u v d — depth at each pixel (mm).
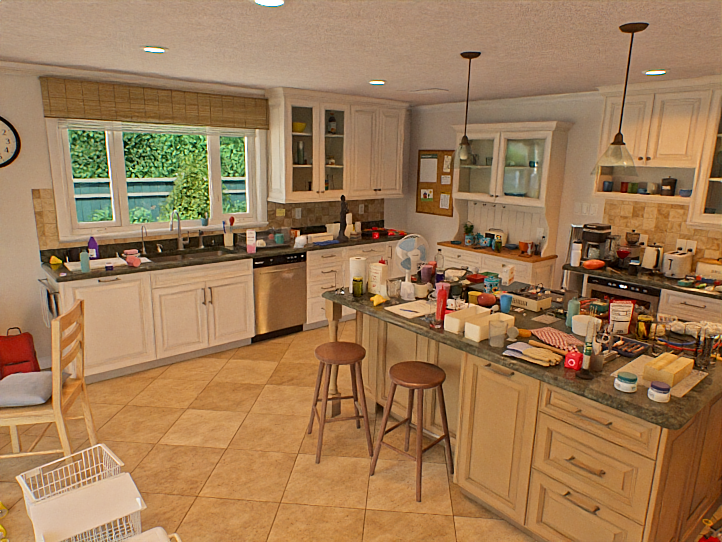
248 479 2856
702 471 2331
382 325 3411
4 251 3914
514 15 2221
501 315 2750
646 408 1882
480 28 2456
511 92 4803
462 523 2549
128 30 2654
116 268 3921
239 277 4582
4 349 3859
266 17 2342
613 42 2687
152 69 3907
